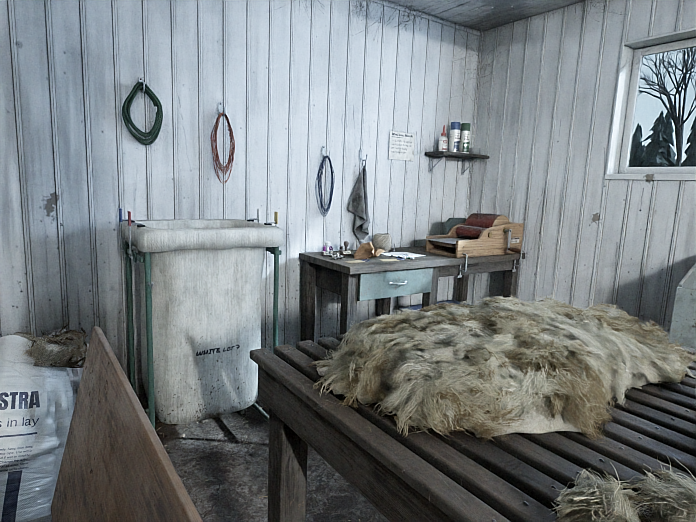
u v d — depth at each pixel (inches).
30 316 77.82
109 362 25.81
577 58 105.52
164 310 71.44
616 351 34.41
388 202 117.29
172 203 88.00
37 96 73.95
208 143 90.05
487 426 26.20
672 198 91.73
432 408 26.65
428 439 26.80
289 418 35.38
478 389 26.33
